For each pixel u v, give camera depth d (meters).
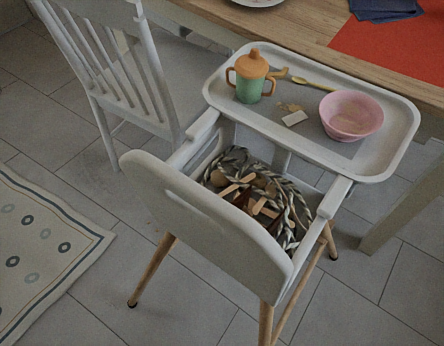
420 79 0.784
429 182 0.922
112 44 0.839
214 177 0.809
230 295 1.227
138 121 1.147
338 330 1.178
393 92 0.771
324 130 0.723
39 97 1.758
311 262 1.030
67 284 1.226
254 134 1.672
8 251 1.297
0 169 1.494
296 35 0.873
